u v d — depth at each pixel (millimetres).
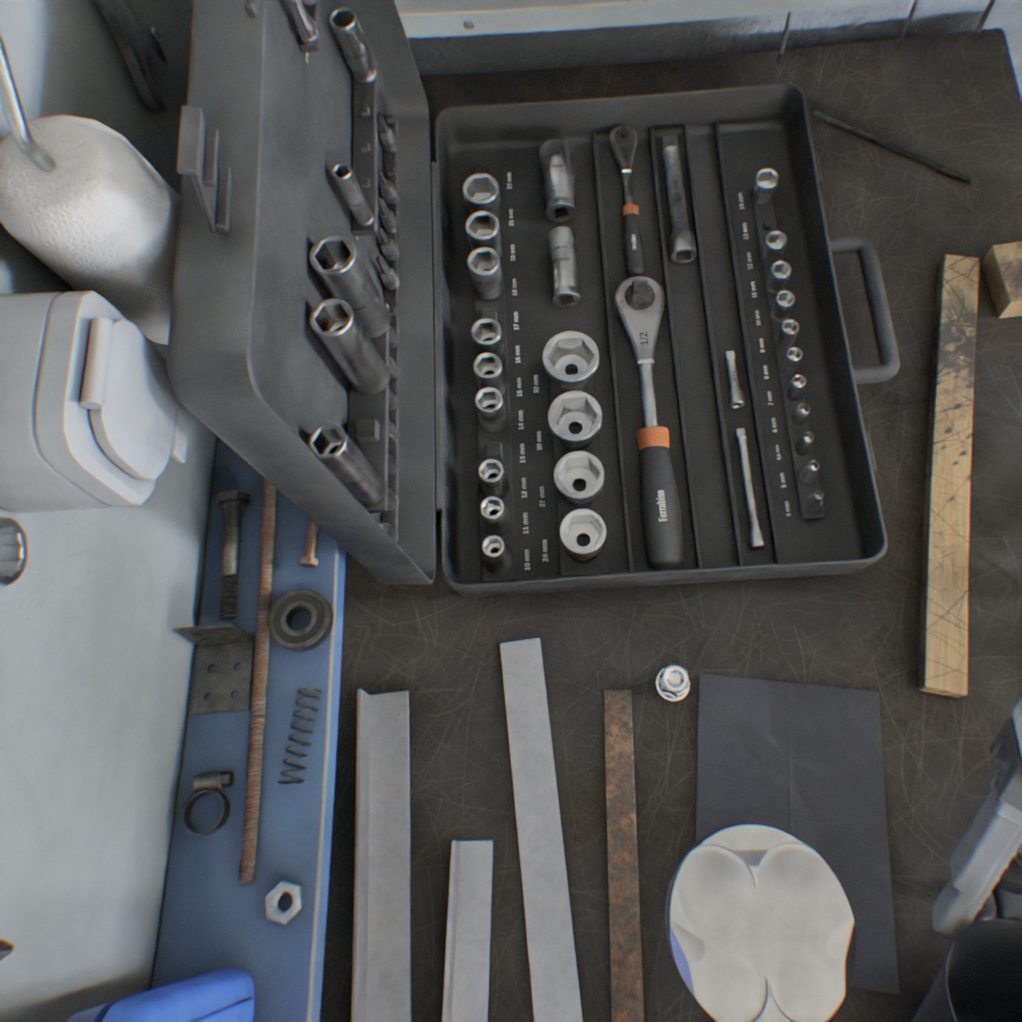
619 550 731
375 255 734
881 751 678
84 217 386
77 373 362
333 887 651
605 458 760
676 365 780
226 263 404
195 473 589
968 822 662
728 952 476
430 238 785
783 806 664
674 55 955
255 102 434
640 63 920
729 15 778
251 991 494
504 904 645
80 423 359
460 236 843
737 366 790
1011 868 652
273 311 511
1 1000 391
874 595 721
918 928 639
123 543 494
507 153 876
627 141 862
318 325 564
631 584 707
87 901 451
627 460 759
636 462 759
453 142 873
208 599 583
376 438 604
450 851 658
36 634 417
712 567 681
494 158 874
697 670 701
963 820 663
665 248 824
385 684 700
